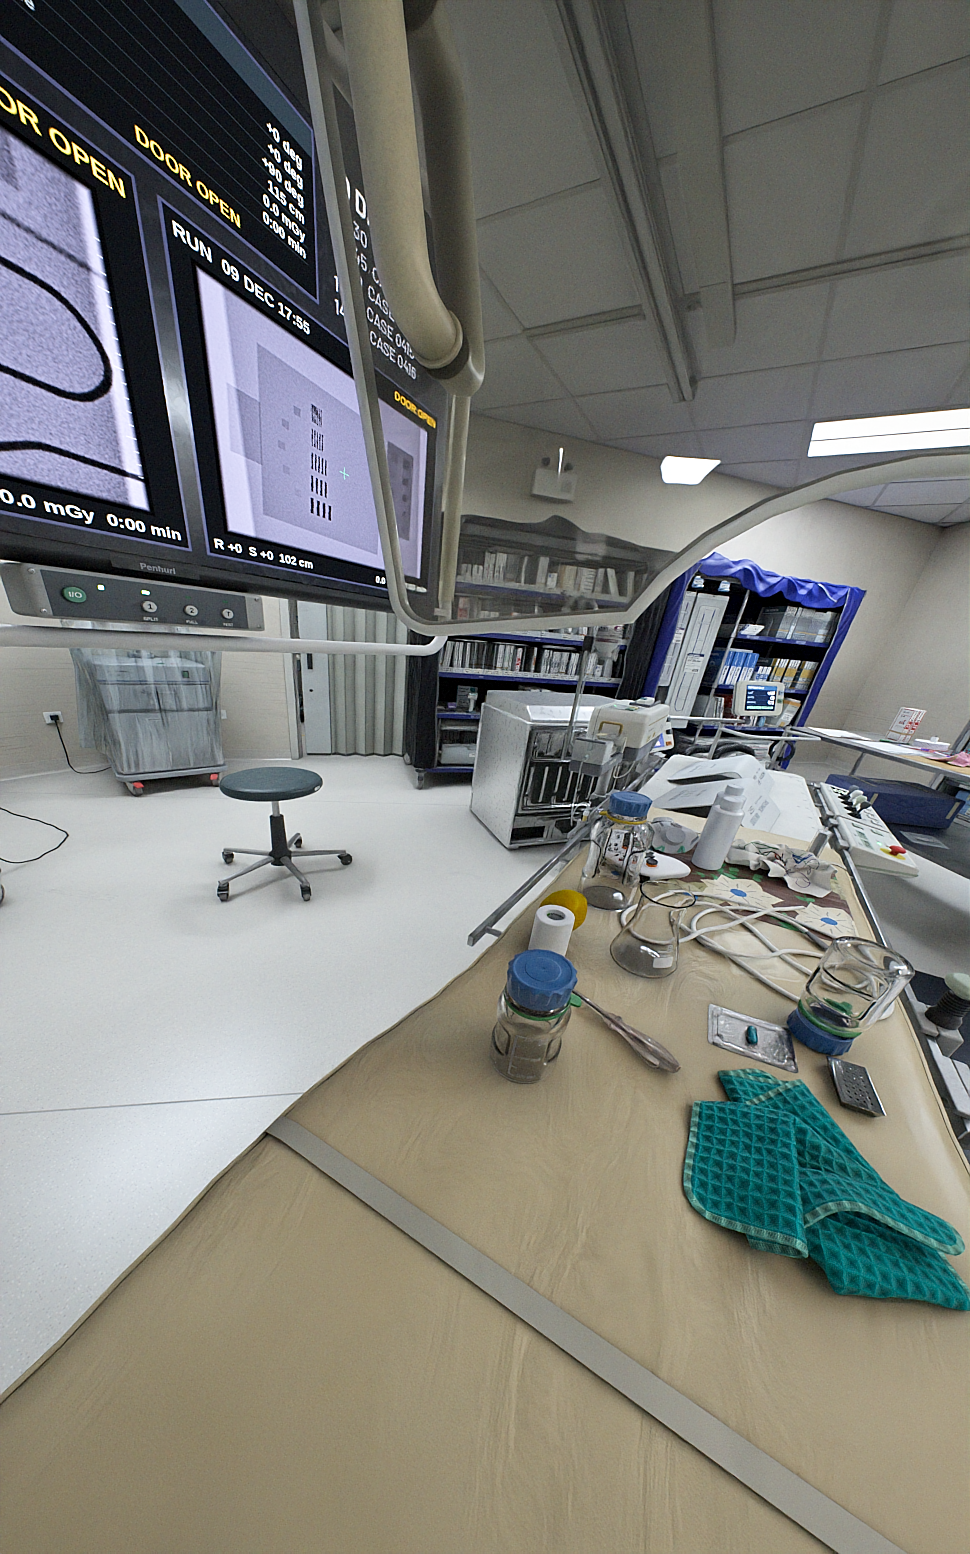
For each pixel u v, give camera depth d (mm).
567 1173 324
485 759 2544
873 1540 196
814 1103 377
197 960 1441
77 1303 714
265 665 3260
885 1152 358
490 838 2514
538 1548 189
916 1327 263
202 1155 923
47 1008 1225
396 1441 211
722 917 663
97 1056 1107
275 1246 273
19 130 421
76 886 1763
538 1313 254
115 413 539
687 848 869
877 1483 211
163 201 516
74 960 1397
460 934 1680
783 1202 296
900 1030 483
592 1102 377
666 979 527
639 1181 323
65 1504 189
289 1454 205
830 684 4804
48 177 443
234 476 671
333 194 266
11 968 1346
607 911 652
